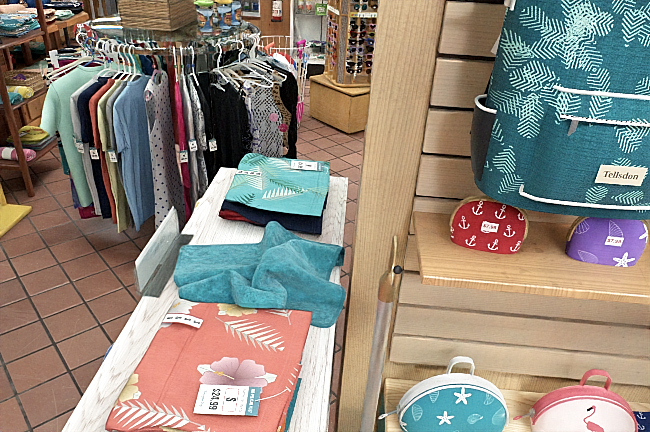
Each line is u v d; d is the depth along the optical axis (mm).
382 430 1045
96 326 2424
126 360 774
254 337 773
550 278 711
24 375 2153
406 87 774
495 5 690
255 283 873
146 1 2525
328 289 896
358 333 1030
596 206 602
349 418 1162
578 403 917
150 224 3213
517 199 634
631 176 565
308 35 6336
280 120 2825
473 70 734
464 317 963
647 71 538
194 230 1093
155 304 886
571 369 1008
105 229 3140
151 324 843
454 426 930
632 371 998
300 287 904
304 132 4690
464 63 730
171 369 708
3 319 2429
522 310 944
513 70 579
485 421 925
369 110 796
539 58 556
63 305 2534
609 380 920
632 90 548
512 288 698
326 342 829
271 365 725
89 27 2711
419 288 937
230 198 1102
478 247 758
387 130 810
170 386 682
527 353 996
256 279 873
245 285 877
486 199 736
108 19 2939
